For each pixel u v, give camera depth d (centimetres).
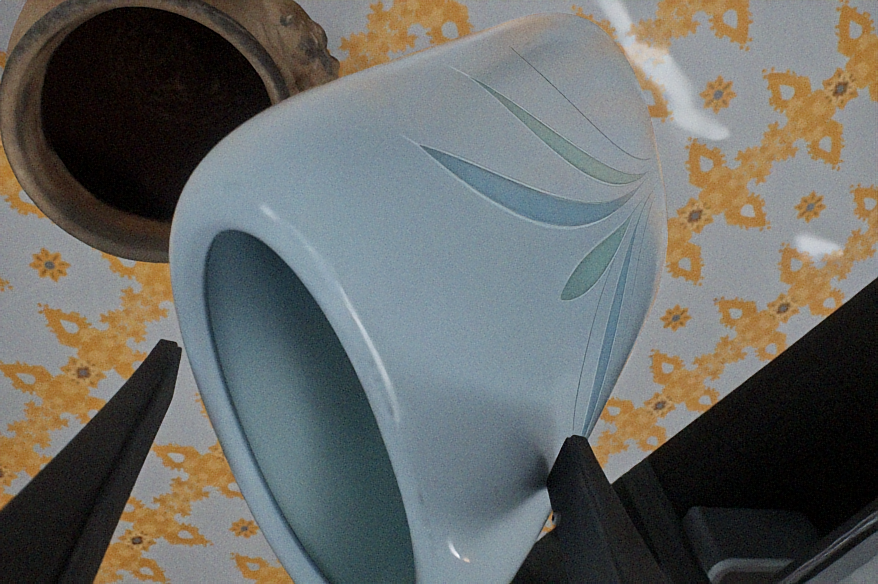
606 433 77.1
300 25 41.3
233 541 77.3
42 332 61.9
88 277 60.0
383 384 13.1
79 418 66.8
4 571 9.5
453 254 14.5
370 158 13.7
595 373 20.3
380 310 13.0
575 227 19.5
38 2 39.1
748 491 208.3
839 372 190.0
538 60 20.6
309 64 42.1
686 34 56.9
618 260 22.2
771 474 206.1
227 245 16.1
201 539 76.5
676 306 69.9
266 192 12.8
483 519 14.9
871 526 114.7
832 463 207.6
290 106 14.4
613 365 22.1
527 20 23.1
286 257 12.8
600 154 21.8
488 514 15.0
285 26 41.0
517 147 17.7
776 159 63.5
